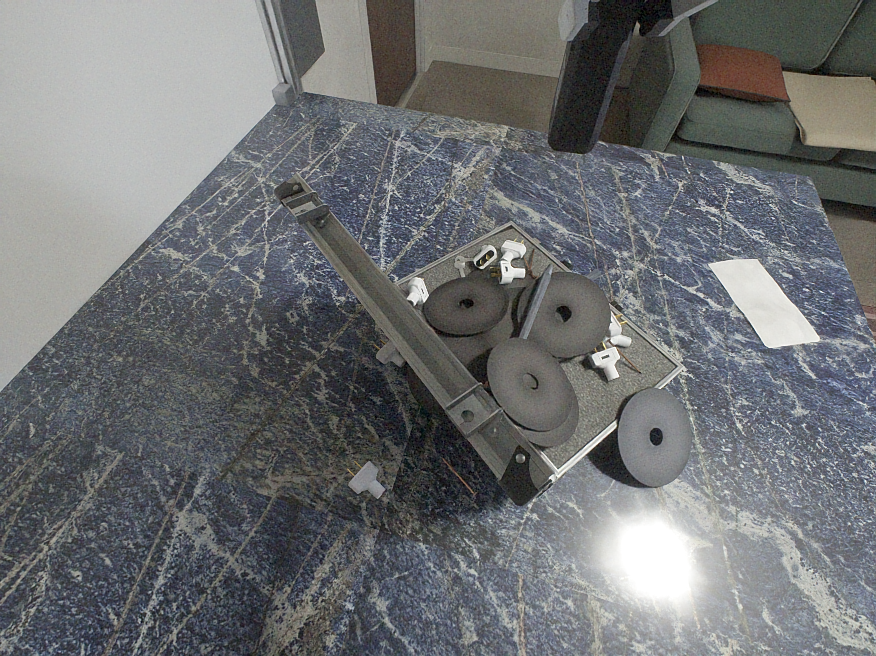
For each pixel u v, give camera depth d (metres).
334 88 1.634
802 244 0.784
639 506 0.514
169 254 0.733
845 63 1.915
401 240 0.766
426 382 0.290
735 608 0.456
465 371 0.286
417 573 0.468
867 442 0.567
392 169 0.885
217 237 0.759
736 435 0.568
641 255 0.758
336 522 0.496
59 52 0.555
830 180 1.840
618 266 0.741
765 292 0.711
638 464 0.514
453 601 0.454
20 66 0.518
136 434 0.550
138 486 0.513
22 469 0.522
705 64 1.791
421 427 0.564
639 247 0.770
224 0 0.799
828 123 1.690
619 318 0.611
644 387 0.546
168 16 0.694
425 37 2.632
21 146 0.538
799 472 0.542
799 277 0.736
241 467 0.529
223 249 0.742
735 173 0.905
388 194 0.838
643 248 0.768
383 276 0.334
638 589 0.464
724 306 0.695
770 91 1.716
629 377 0.554
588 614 0.450
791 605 0.459
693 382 0.613
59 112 0.571
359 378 0.604
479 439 0.267
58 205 0.597
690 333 0.663
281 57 0.959
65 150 0.589
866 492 0.530
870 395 0.608
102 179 0.650
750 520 0.508
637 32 2.503
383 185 0.854
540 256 0.676
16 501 0.501
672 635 0.441
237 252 0.739
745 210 0.836
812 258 0.764
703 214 0.826
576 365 0.562
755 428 0.575
